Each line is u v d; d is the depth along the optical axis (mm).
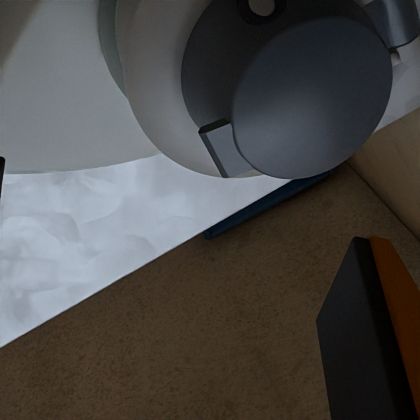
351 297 83
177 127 134
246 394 929
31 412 1036
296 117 120
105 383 1022
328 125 123
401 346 73
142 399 981
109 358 1048
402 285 80
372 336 75
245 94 116
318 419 871
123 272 278
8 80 144
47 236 258
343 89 120
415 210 936
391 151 900
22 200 247
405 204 963
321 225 1066
